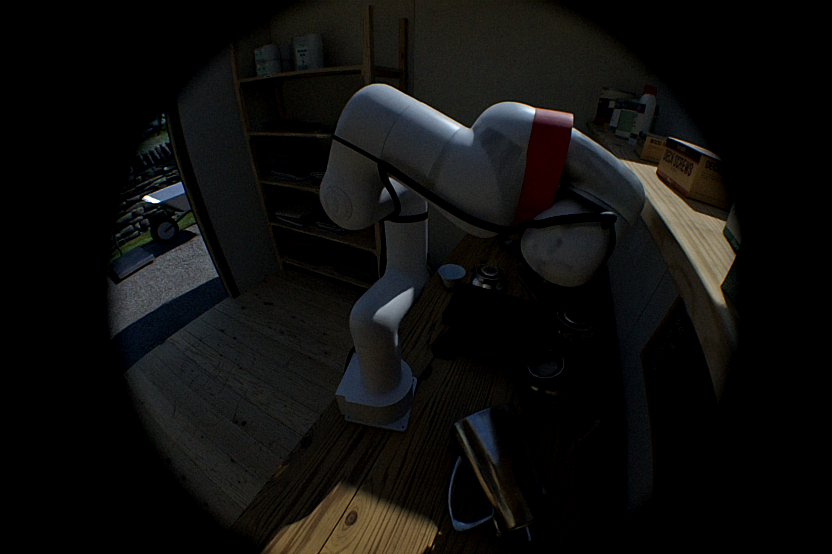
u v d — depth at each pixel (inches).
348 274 89.96
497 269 34.39
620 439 20.76
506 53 52.91
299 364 68.57
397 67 63.16
